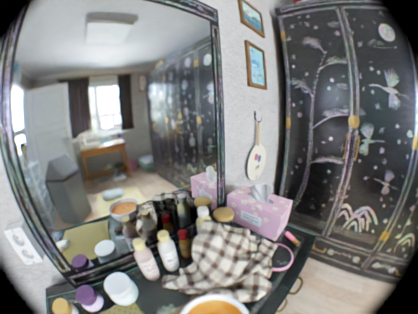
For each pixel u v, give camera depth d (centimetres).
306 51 68.9
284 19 70.4
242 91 66.8
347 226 66.7
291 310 55.1
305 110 81.1
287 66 81.7
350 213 65.4
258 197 55.8
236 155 71.0
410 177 32.0
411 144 30.8
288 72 82.5
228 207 61.2
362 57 44.0
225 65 56.9
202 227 39.3
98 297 22.7
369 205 55.0
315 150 81.2
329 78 64.0
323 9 48.5
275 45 85.8
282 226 48.8
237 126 68.0
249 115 73.3
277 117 97.3
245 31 62.2
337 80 60.6
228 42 55.8
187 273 33.8
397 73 29.5
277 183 117.8
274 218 45.8
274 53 85.4
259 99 77.8
